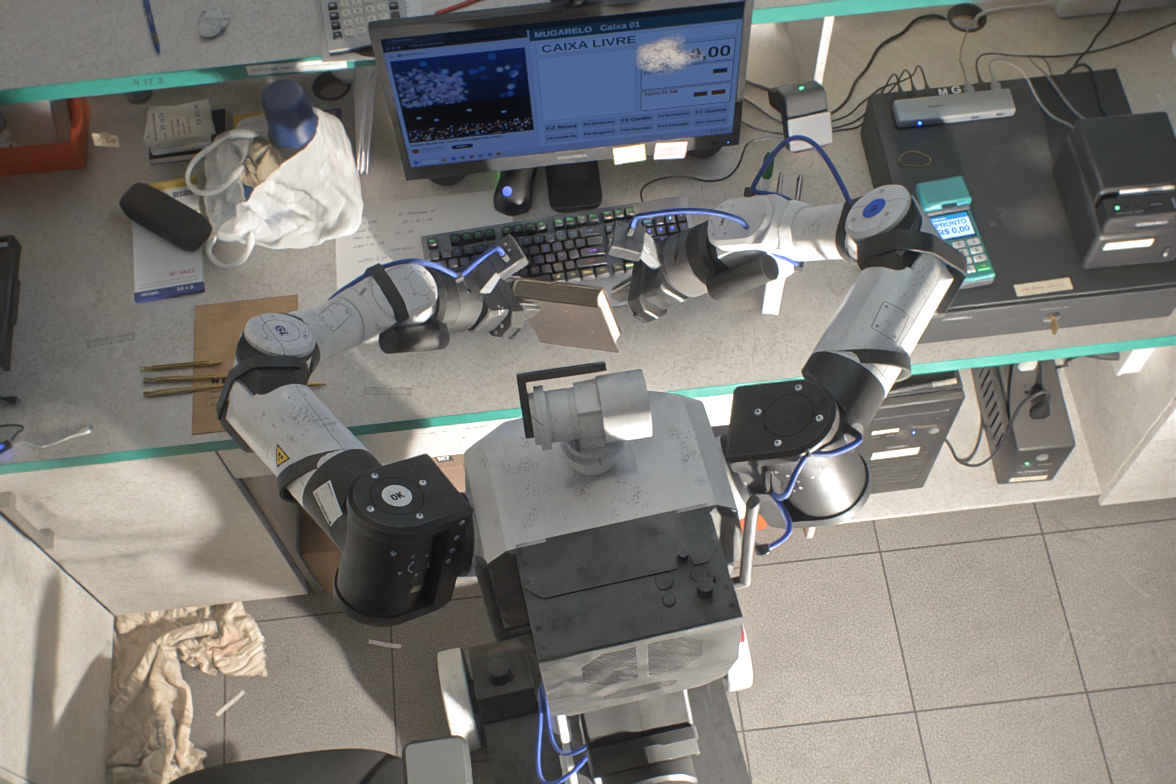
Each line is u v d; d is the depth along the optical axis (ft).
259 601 9.179
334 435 4.602
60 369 7.068
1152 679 8.715
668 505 4.348
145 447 6.846
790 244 5.316
